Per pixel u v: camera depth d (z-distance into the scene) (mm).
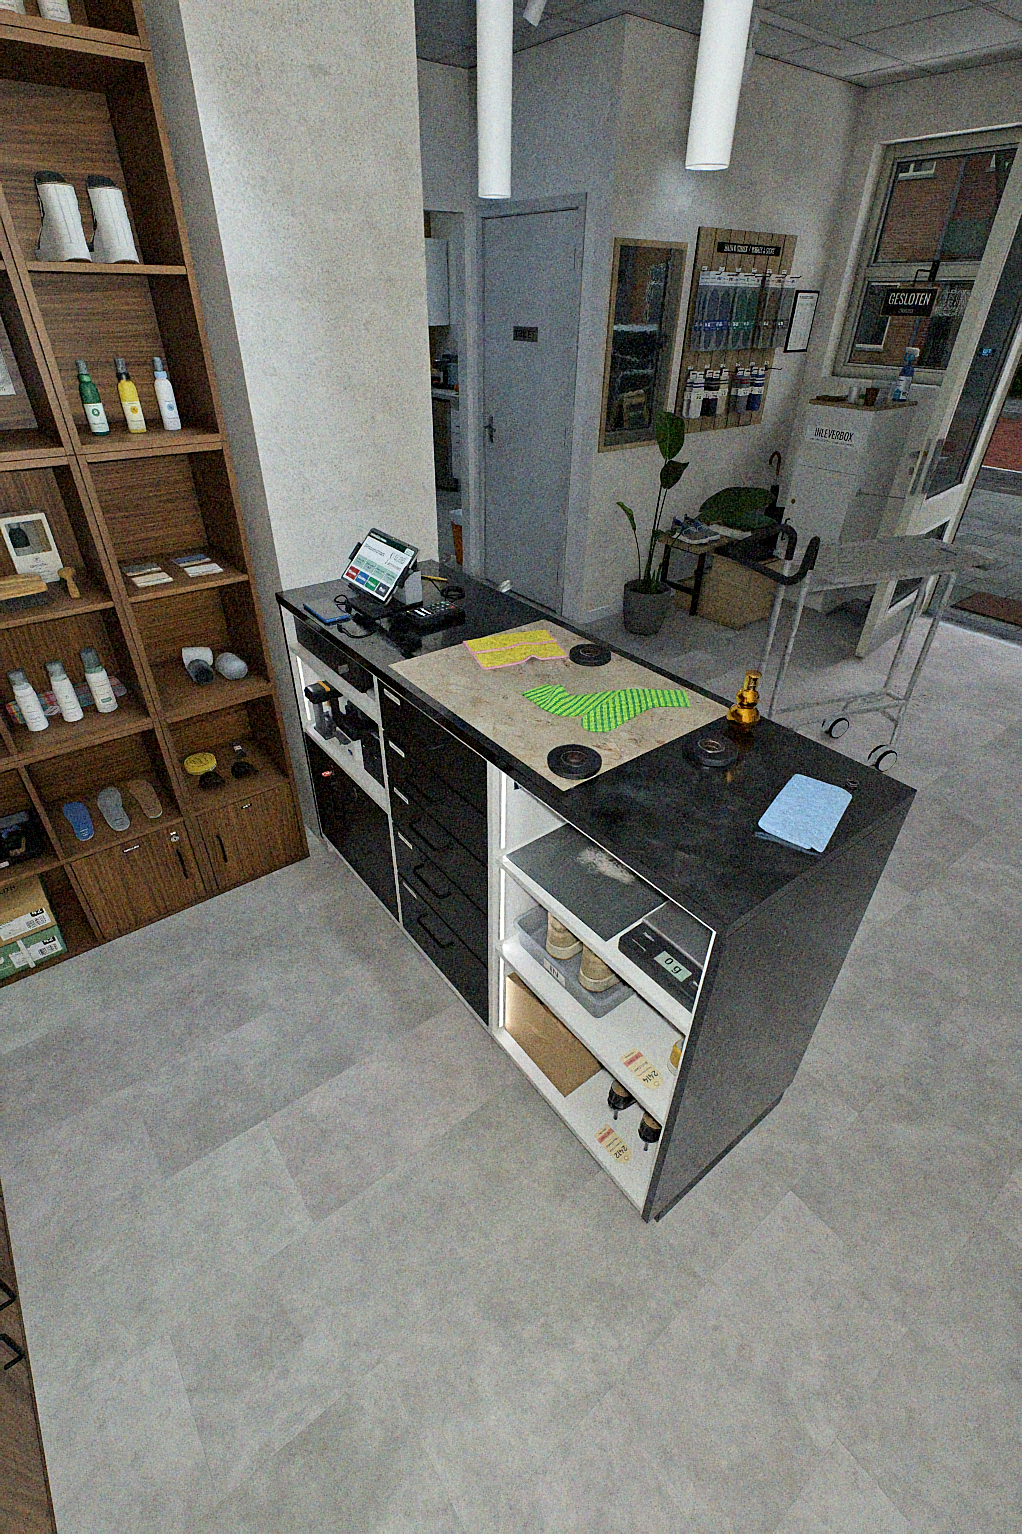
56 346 1731
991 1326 1405
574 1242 1520
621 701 1462
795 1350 1369
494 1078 1836
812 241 4118
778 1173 1645
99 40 1315
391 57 1589
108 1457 1231
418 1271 1471
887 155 3977
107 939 2194
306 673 2149
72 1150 1669
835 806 1166
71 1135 1699
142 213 1649
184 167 1573
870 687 3723
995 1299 1443
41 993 2040
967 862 2568
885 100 3802
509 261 3847
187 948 2186
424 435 2056
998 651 4129
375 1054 1890
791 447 4861
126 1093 1789
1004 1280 1471
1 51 1312
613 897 1368
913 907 2374
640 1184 1508
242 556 1928
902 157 3945
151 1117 1738
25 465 1535
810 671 3875
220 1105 1766
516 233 3740
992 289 3064
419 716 1517
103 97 1585
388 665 1608
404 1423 1273
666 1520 1176
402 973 2116
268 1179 1620
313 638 1954
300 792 2606
